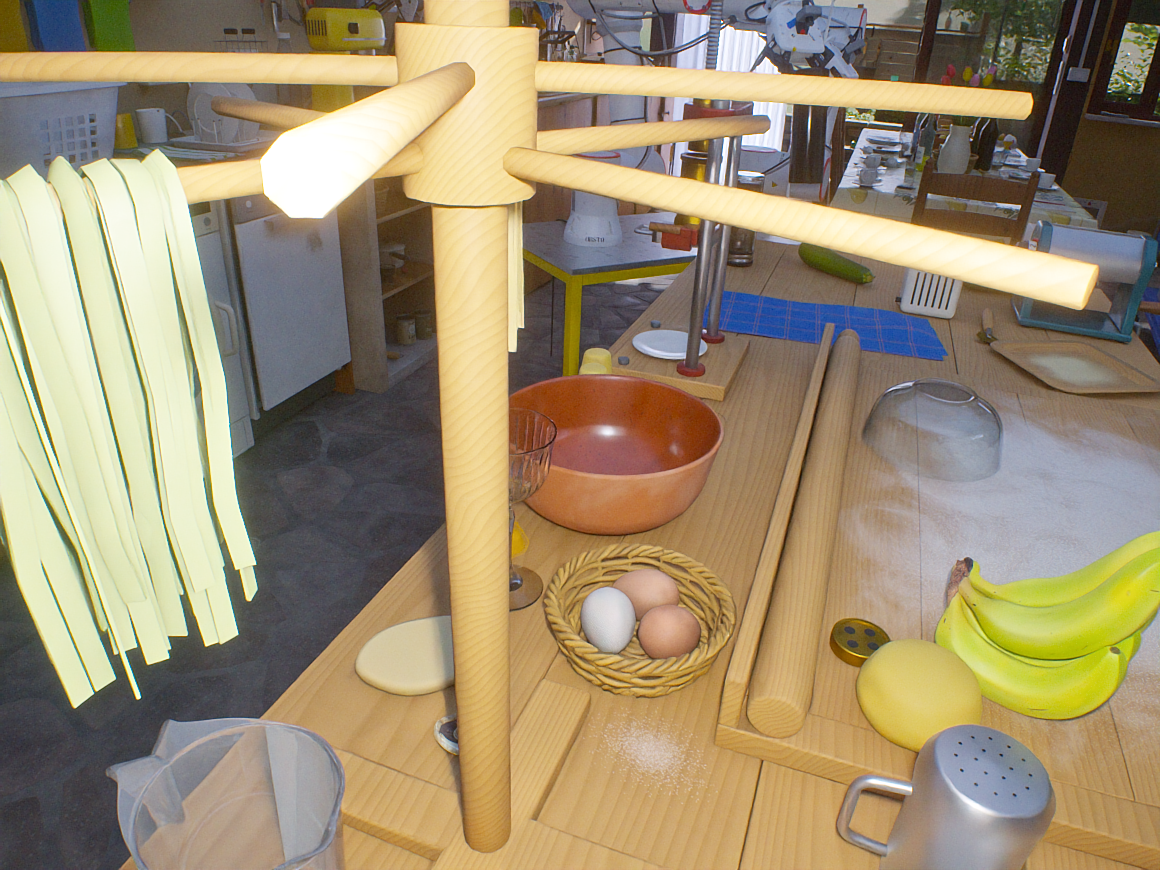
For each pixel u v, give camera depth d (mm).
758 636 548
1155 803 480
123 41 2072
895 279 1606
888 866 444
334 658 598
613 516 692
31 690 1548
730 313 1353
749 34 5802
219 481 233
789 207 196
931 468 860
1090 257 1312
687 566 650
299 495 2240
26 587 200
